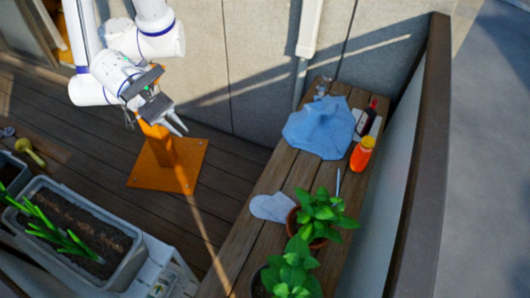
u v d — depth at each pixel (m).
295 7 1.172
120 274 0.678
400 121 1.047
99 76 0.738
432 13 0.926
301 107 1.218
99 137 2.108
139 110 0.736
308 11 1.101
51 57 2.530
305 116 1.096
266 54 1.425
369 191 1.151
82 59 0.811
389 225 0.677
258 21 1.303
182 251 1.597
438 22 0.876
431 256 0.438
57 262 0.668
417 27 1.003
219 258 0.847
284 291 0.494
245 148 2.024
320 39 1.232
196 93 1.928
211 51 1.578
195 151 2.000
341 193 0.970
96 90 0.847
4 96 2.441
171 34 1.122
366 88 1.309
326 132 1.127
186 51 1.667
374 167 1.262
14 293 0.407
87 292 0.750
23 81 2.560
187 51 1.663
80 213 0.771
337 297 0.926
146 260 0.806
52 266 0.791
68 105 2.329
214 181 1.866
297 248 0.616
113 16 1.712
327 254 0.848
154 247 0.828
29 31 2.289
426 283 0.413
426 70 0.742
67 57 2.758
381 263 0.617
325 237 0.709
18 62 2.762
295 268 0.562
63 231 0.721
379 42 1.119
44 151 1.100
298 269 0.561
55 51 2.840
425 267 0.428
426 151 0.563
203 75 1.759
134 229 0.721
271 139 1.932
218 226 1.682
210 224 1.690
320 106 1.147
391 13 1.012
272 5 1.212
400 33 1.051
